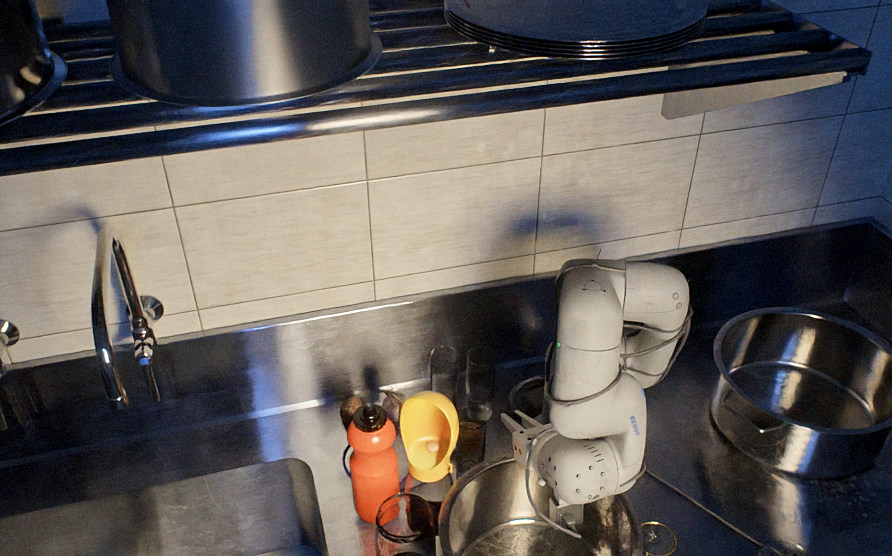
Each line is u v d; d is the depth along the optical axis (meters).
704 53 0.960
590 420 1.009
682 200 1.517
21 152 0.741
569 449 1.056
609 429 1.023
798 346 1.570
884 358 1.442
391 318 1.453
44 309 1.280
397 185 1.329
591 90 0.864
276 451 1.423
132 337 1.355
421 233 1.396
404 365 1.527
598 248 1.527
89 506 1.348
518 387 1.537
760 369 1.588
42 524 1.342
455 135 1.305
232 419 1.481
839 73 0.969
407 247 1.405
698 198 1.525
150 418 1.432
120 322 1.332
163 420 1.443
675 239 1.569
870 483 1.362
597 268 1.041
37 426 1.375
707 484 1.361
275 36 0.800
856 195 1.637
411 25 1.064
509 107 0.847
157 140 0.767
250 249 1.321
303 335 1.421
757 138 1.481
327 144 1.252
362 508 1.274
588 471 1.035
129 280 1.197
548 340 1.595
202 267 1.316
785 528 1.289
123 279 1.194
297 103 0.856
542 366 1.600
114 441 1.436
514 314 1.531
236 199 1.263
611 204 1.475
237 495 1.429
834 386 1.549
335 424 1.475
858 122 1.526
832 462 1.335
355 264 1.395
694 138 1.442
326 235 1.346
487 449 1.425
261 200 1.276
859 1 1.372
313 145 1.247
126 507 1.372
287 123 0.794
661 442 1.437
